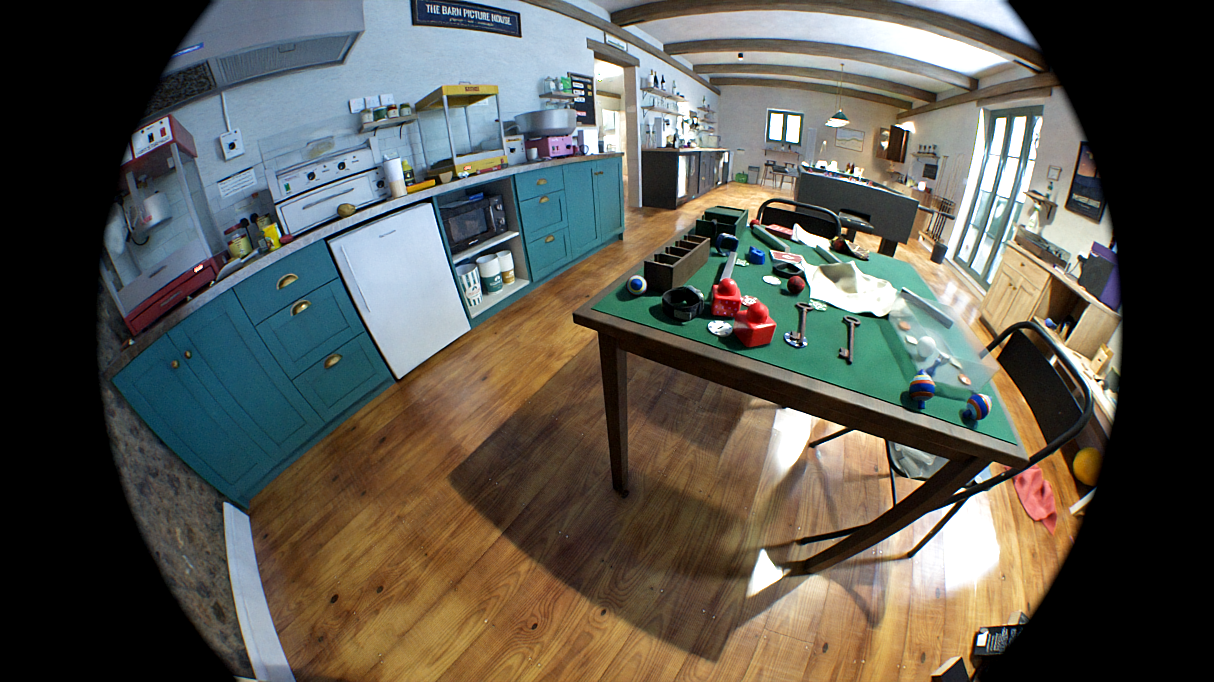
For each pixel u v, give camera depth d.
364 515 0.770
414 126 1.437
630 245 2.889
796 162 6.240
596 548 0.756
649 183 4.139
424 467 0.981
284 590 0.426
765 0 1.591
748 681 0.377
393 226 1.130
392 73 1.154
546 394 1.316
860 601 0.463
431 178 1.309
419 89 1.349
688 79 4.580
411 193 1.167
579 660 0.476
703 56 3.970
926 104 2.638
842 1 1.215
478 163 1.525
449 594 0.601
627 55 2.905
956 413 0.233
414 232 1.234
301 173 0.759
